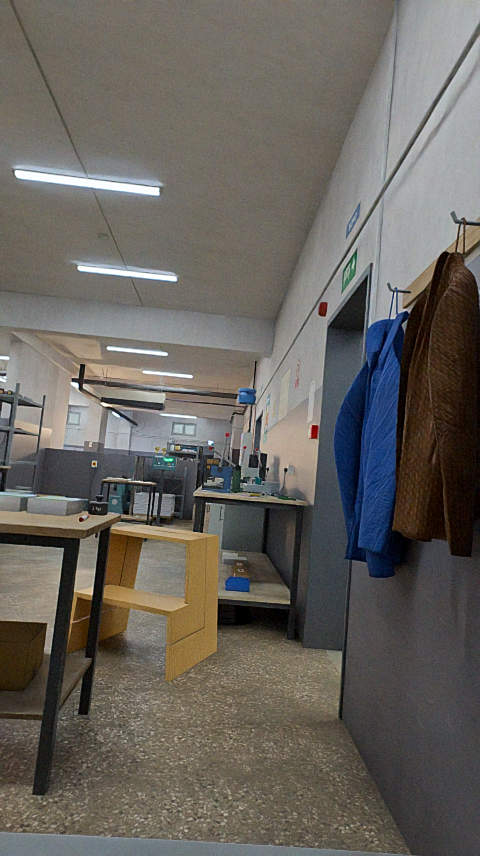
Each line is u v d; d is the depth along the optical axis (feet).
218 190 13.848
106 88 10.539
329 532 10.707
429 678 4.791
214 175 13.179
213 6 8.510
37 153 12.979
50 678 5.316
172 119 11.255
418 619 5.143
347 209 10.395
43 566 16.137
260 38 9.024
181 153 12.406
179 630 8.528
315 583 10.600
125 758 5.985
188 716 7.122
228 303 22.791
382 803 5.593
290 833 4.988
